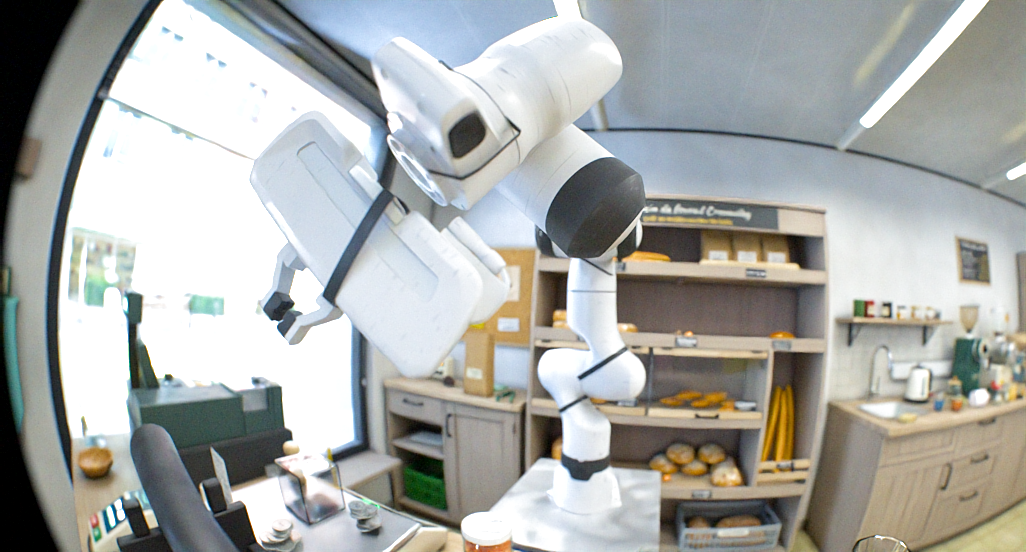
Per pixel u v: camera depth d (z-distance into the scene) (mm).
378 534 330
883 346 1522
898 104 1176
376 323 165
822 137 1727
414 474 1723
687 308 1864
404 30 1057
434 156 172
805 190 1833
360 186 157
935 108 1061
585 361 749
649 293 1901
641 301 1904
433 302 177
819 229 1454
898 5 618
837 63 1079
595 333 730
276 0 610
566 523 649
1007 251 1478
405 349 169
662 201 1579
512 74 181
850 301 1740
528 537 579
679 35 1158
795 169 1851
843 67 1089
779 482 1464
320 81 1134
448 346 178
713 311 1841
